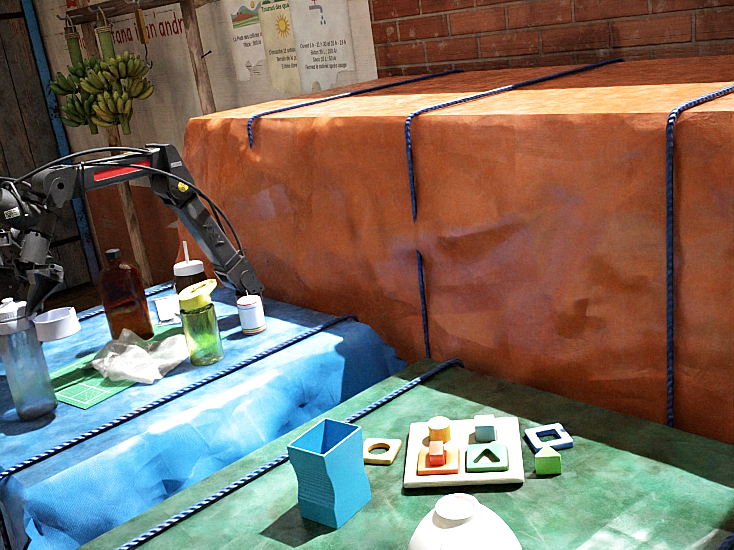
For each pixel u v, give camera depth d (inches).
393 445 49.90
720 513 39.97
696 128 46.43
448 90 78.61
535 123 54.73
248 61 133.62
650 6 81.32
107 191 189.57
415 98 75.79
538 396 54.21
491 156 57.46
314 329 66.42
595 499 42.49
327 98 84.18
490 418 48.70
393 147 65.01
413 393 57.18
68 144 198.01
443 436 48.75
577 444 47.83
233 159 81.24
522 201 55.40
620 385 55.02
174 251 173.98
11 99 186.48
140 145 170.64
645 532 39.39
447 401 55.32
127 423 55.36
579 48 88.55
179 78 151.02
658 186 48.88
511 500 43.42
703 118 46.31
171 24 147.30
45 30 187.48
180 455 54.35
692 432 52.08
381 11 108.37
